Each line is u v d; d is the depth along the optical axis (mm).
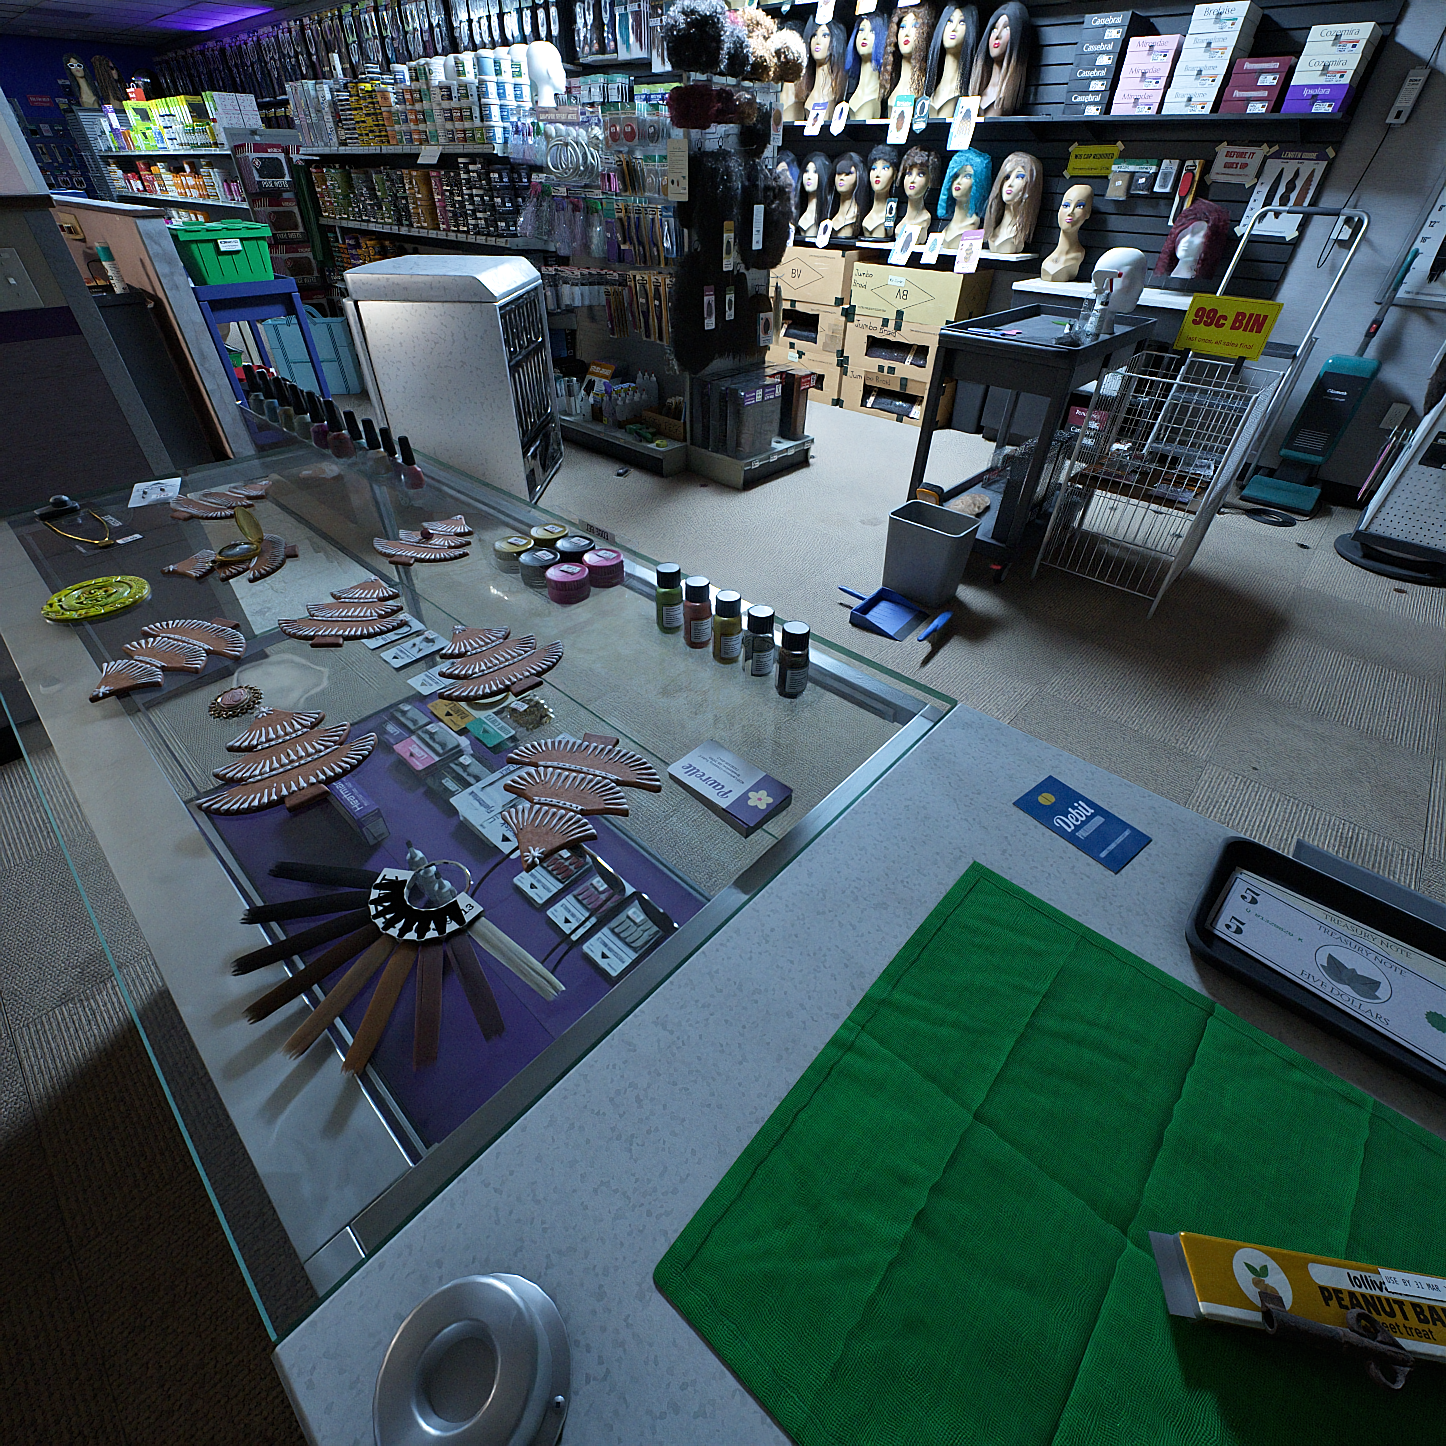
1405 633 2522
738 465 3449
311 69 7484
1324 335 3284
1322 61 2710
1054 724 2064
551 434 3534
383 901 445
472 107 3409
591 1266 304
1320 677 2286
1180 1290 292
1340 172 3008
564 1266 304
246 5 7489
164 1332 957
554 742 572
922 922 448
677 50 2501
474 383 2829
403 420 2936
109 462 1742
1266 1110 359
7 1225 1048
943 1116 355
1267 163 3133
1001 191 3688
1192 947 427
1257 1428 266
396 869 465
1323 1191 330
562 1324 286
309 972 408
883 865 484
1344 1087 369
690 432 3576
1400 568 2870
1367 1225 319
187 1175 1108
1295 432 3374
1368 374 3108
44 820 1696
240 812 507
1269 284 3318
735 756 552
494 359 2768
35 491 1663
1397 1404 271
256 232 3202
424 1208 326
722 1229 315
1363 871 1635
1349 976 416
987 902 460
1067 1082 369
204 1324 965
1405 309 3065
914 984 413
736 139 2990
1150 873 483
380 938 427
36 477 1653
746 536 3074
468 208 3739
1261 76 2841
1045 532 2794
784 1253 309
